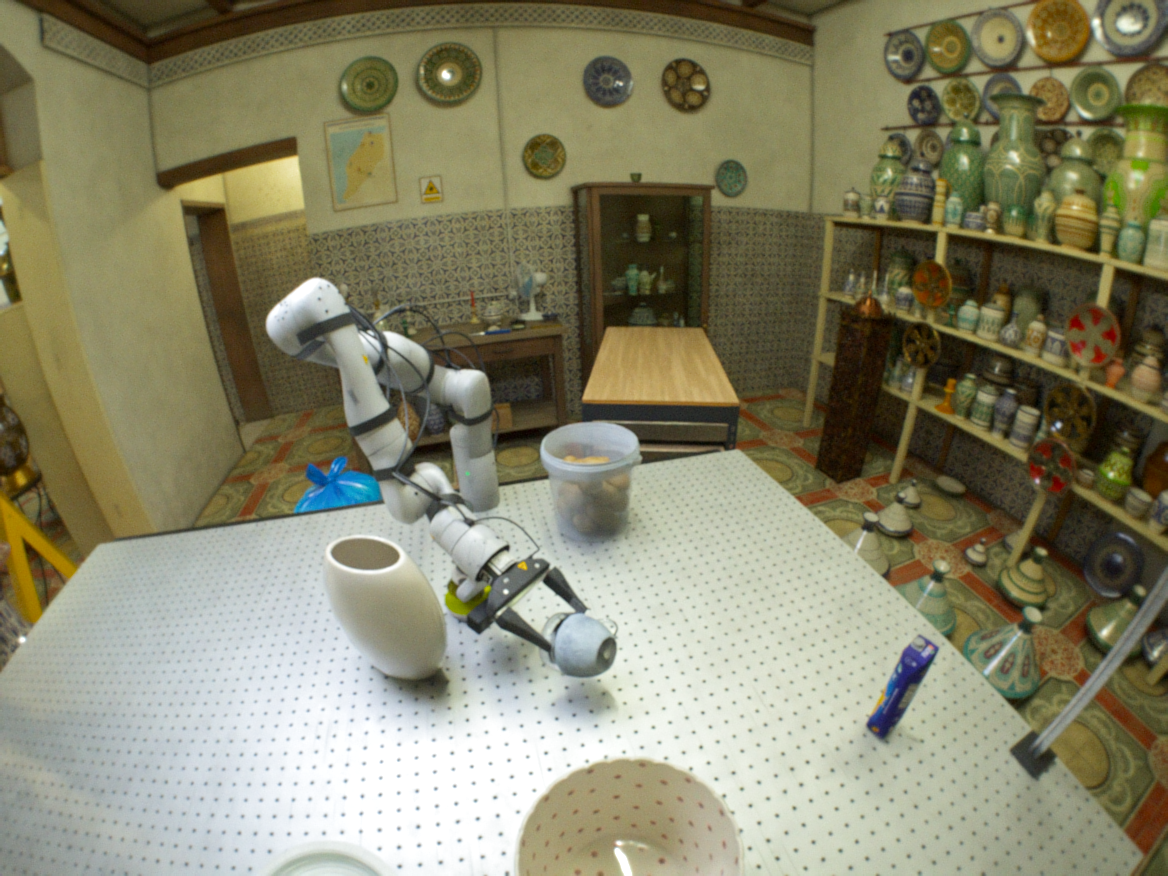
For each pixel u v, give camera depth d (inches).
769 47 109.77
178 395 102.78
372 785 20.64
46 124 46.38
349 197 106.93
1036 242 56.95
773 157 127.85
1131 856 9.86
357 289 118.18
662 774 16.30
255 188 132.87
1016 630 49.22
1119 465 49.09
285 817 18.36
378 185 107.57
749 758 21.31
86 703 21.98
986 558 74.65
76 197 59.32
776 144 126.01
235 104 86.94
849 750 20.63
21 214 49.28
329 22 83.49
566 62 103.66
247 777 20.04
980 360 91.74
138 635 28.51
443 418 121.64
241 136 91.42
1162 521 41.76
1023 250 73.24
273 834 17.63
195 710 23.44
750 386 163.53
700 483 46.21
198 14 71.38
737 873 12.08
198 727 22.37
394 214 112.29
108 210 70.48
